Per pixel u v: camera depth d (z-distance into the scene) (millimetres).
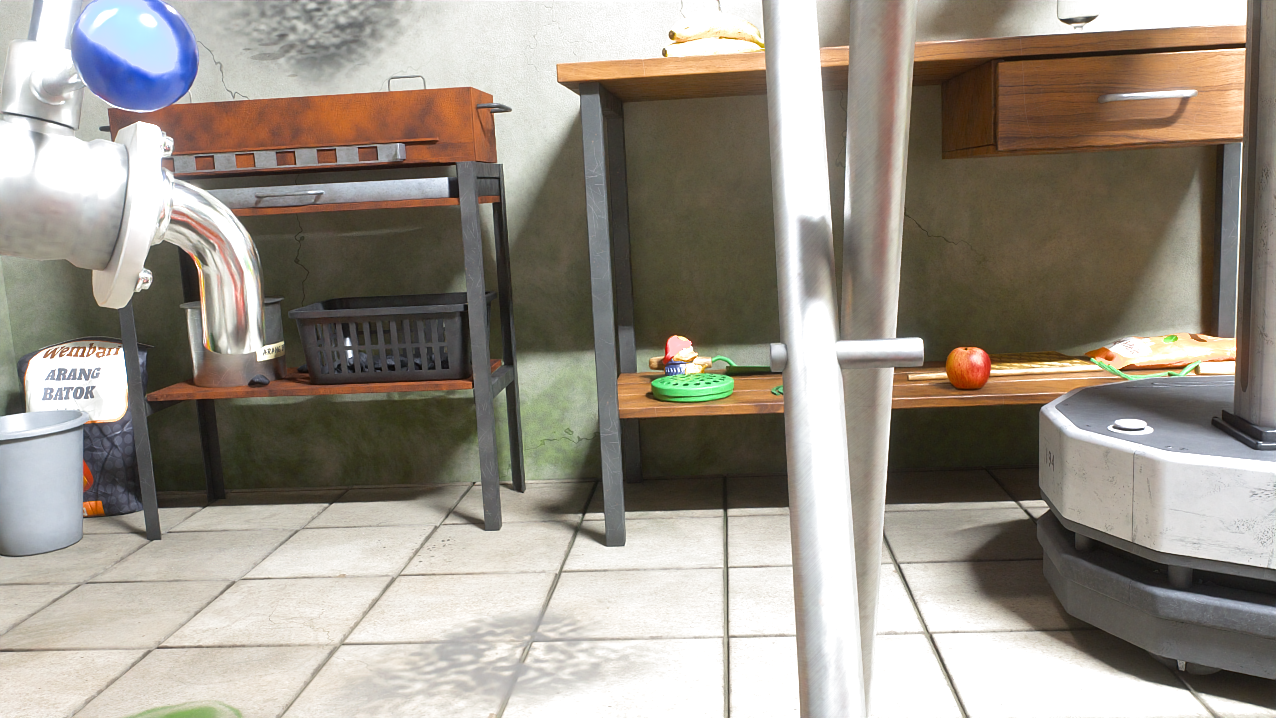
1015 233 2012
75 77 375
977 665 1242
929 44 1551
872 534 415
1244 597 1115
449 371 1823
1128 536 1174
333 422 2158
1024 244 2014
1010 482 1964
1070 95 1549
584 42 2009
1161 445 1156
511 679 1266
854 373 373
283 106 1785
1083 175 1988
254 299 480
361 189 1783
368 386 1814
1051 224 2005
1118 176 1984
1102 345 2034
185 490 2202
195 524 1960
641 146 2033
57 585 1670
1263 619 1084
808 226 349
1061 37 1538
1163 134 1549
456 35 2023
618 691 1224
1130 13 1938
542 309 2094
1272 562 1072
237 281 472
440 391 2134
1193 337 1868
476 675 1281
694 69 1578
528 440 2138
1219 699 1134
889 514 1814
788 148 358
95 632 1474
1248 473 1074
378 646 1381
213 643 1416
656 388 1760
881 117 318
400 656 1347
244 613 1516
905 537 1695
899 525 1754
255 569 1699
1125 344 1871
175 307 2142
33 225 414
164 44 319
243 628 1462
